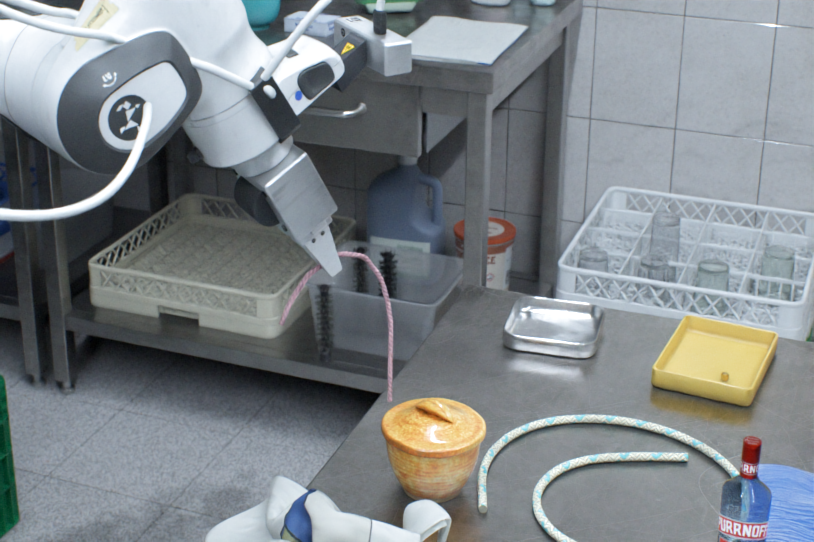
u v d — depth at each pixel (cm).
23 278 328.7
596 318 168.6
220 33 104.2
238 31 105.5
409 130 279.0
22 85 105.0
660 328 167.5
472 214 279.7
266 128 108.7
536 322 168.1
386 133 281.2
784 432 145.7
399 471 132.2
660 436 144.9
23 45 106.7
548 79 328.4
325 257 119.2
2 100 108.4
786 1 308.7
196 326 323.8
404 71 113.2
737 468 139.4
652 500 134.2
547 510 132.5
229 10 104.7
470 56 272.4
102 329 325.7
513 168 346.4
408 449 129.6
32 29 107.5
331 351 312.8
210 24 103.5
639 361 159.9
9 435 282.8
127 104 100.5
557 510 132.5
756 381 151.2
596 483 136.8
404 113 278.2
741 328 163.2
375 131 281.9
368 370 304.8
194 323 325.2
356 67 114.6
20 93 105.4
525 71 297.5
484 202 278.5
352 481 136.9
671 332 166.6
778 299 287.3
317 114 279.8
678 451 142.2
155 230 380.9
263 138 108.9
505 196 350.0
